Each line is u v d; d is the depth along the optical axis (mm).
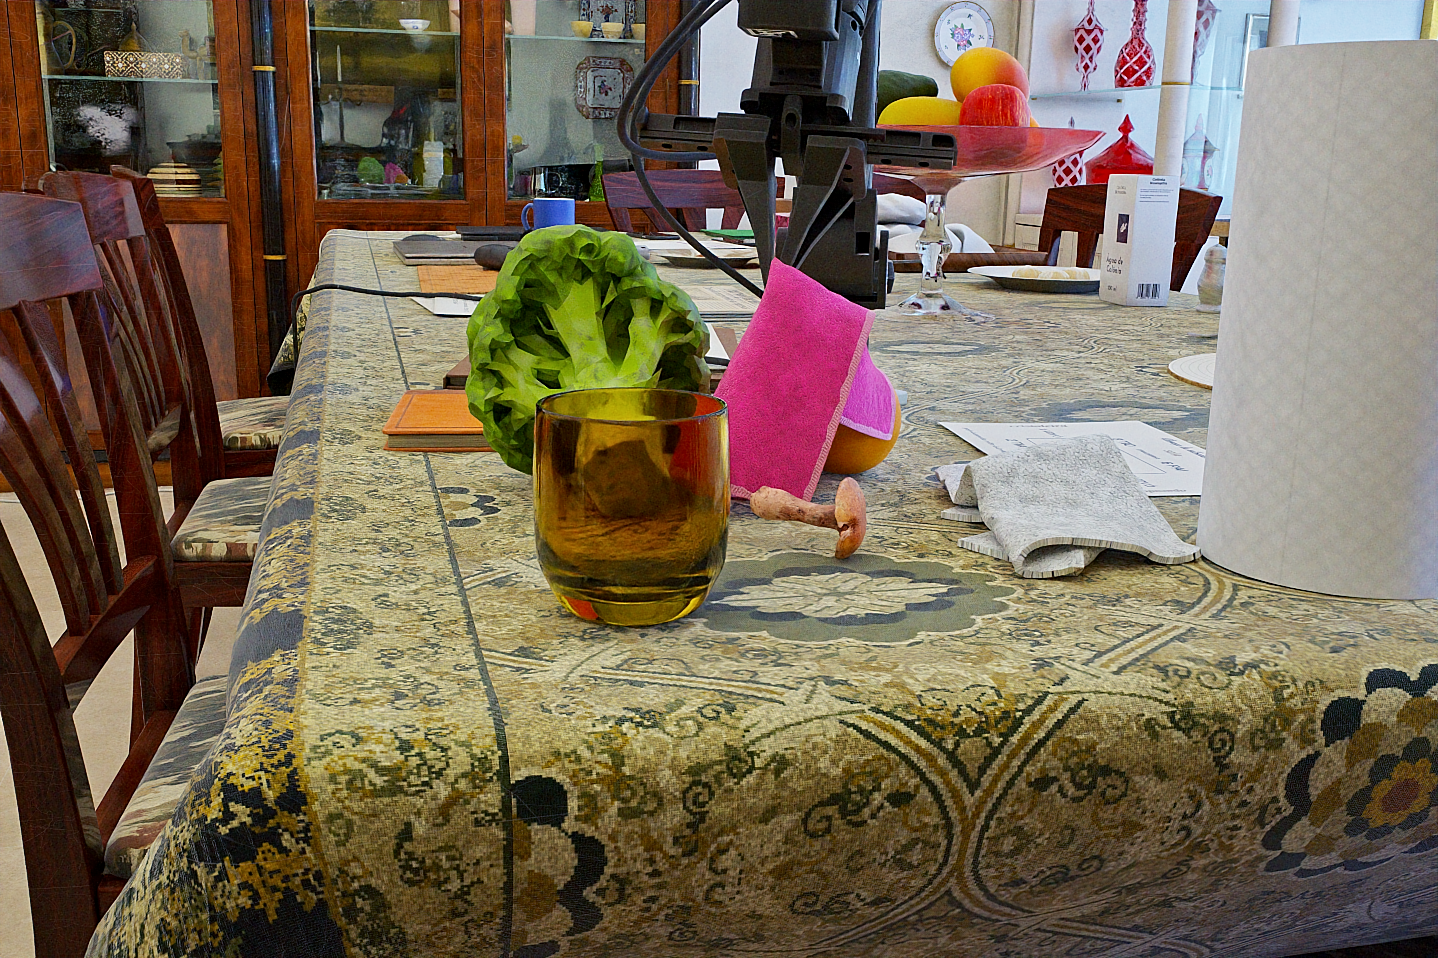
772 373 694
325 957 412
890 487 771
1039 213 4635
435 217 3890
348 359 1176
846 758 445
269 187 3722
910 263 2213
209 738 1119
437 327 1431
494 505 715
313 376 1080
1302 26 4988
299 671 470
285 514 677
